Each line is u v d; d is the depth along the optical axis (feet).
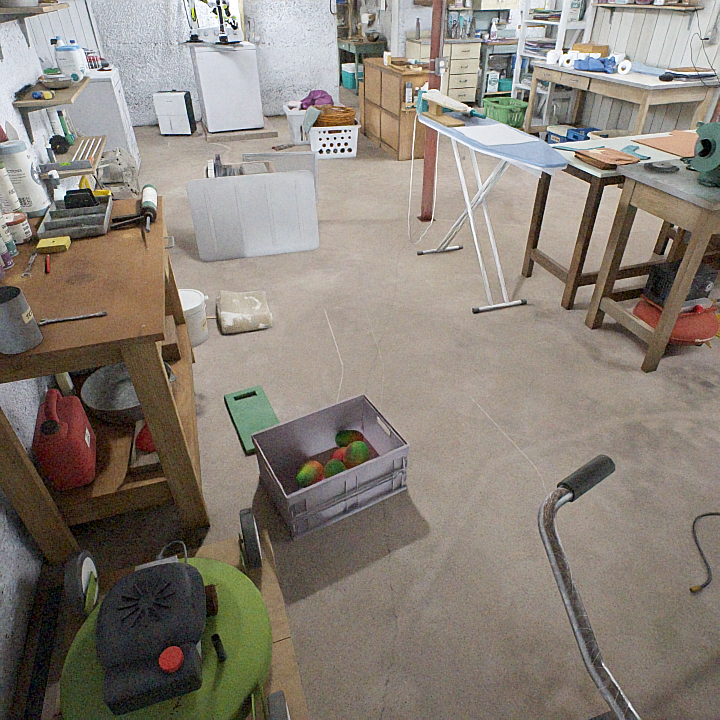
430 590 5.397
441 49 11.377
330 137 18.289
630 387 8.044
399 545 5.834
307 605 5.283
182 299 8.890
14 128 7.567
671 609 5.202
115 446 6.051
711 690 4.606
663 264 8.555
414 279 11.067
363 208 14.607
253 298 10.101
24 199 6.462
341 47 30.324
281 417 7.586
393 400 7.864
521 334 9.291
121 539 5.943
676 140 9.855
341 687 4.663
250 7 22.316
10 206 6.082
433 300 10.325
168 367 6.836
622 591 5.362
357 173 17.314
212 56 19.661
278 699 4.060
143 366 4.623
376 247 12.435
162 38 22.020
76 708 4.124
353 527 6.035
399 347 9.007
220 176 12.363
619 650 4.891
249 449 6.961
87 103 15.334
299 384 8.208
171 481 5.491
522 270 11.134
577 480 2.298
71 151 9.429
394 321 9.702
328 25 23.568
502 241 12.629
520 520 6.084
